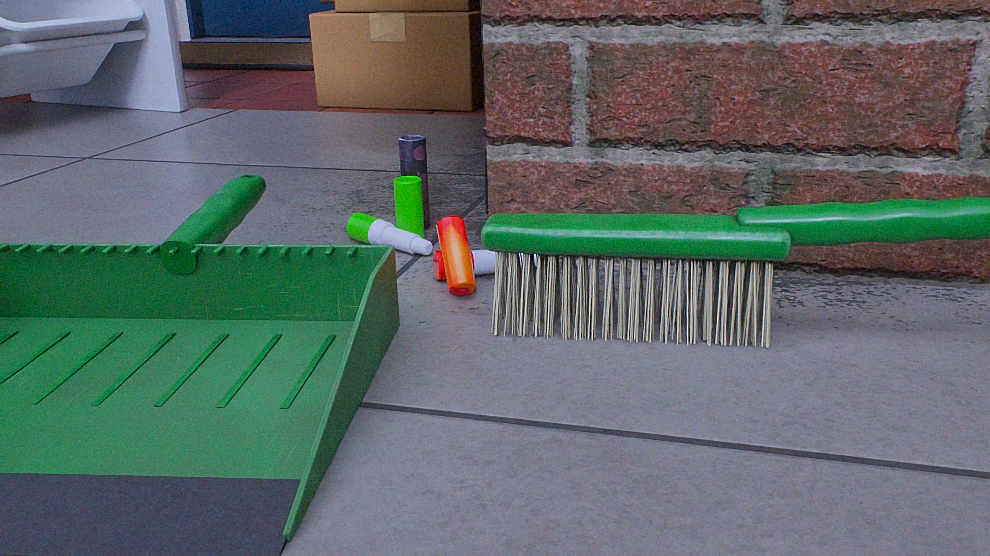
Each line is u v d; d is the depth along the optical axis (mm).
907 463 383
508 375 468
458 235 576
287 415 426
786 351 486
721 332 495
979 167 541
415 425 422
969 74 527
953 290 562
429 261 638
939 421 414
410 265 631
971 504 355
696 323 498
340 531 348
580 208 613
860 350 486
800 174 568
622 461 388
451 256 569
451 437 411
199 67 1661
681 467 383
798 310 539
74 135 1100
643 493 366
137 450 399
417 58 1186
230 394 446
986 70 524
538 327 517
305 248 520
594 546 335
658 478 376
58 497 365
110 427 420
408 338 515
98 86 1283
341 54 1216
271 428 414
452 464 390
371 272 521
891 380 453
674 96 573
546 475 380
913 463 382
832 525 344
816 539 336
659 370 469
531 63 590
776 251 480
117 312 544
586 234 495
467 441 407
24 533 349
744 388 448
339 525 351
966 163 542
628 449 397
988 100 529
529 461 390
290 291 530
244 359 486
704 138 576
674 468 382
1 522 355
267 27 2125
